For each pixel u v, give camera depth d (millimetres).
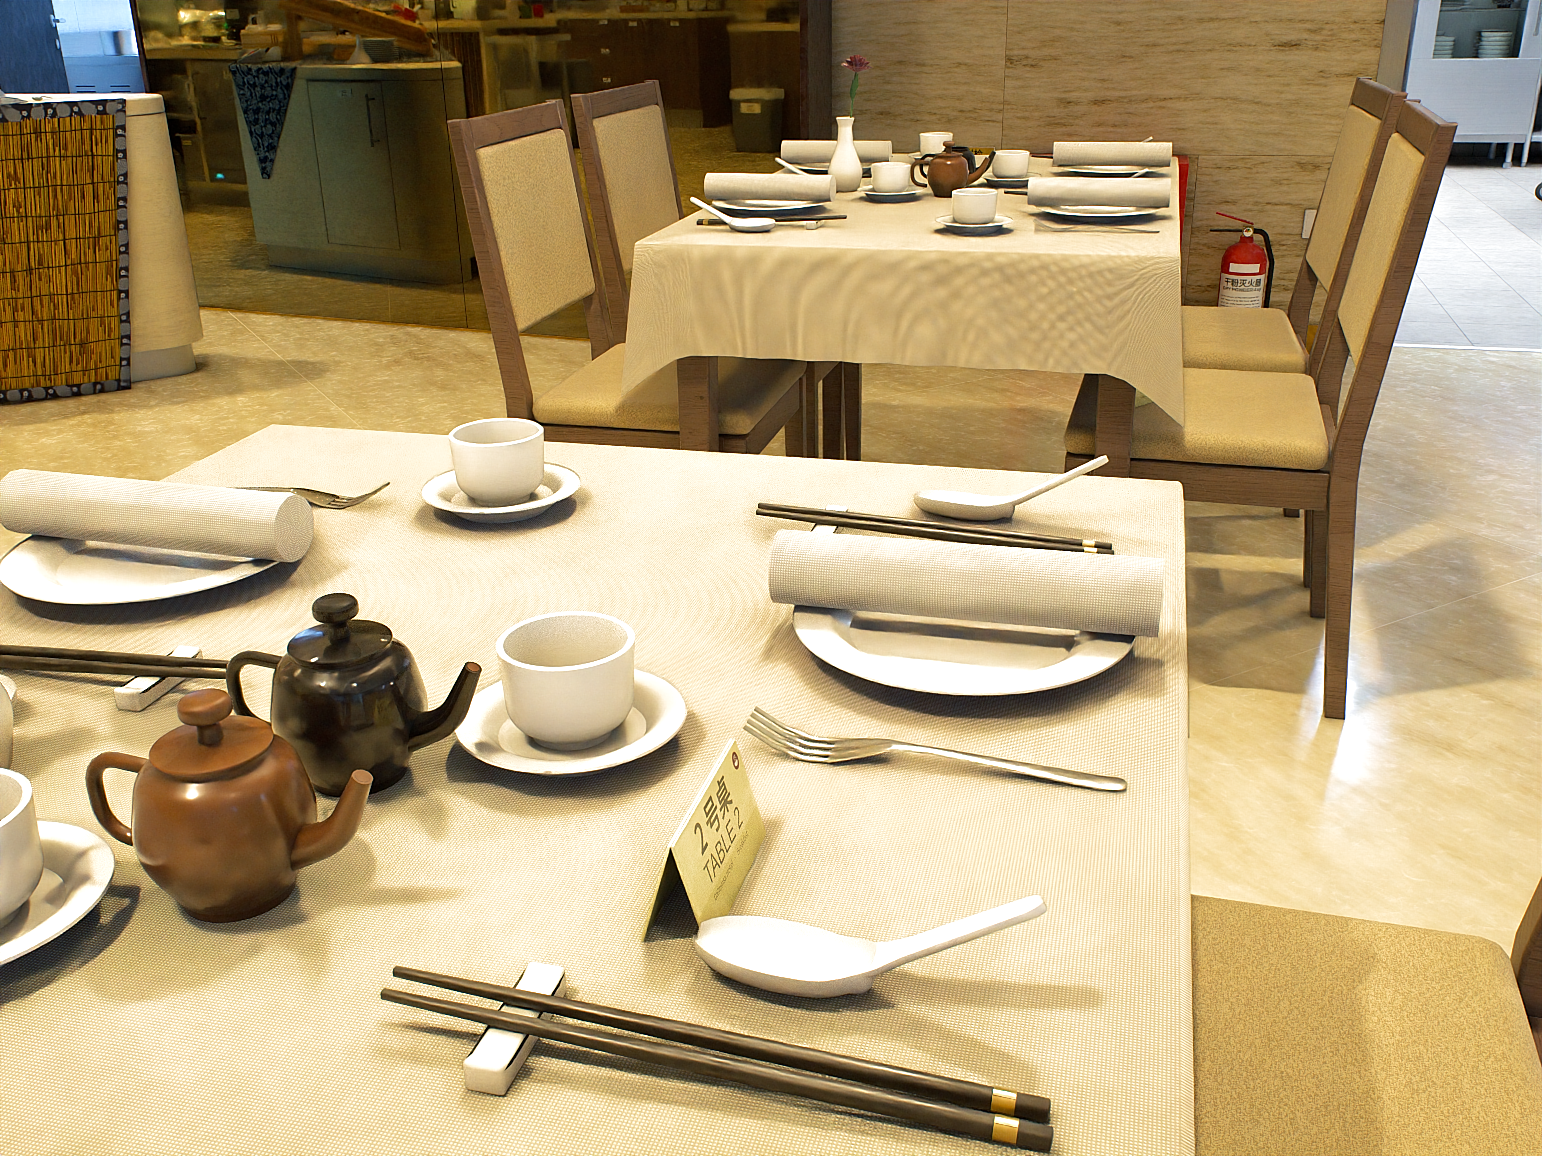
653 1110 502
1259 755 2202
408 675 693
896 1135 488
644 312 2224
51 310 4226
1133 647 838
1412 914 1825
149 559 981
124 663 809
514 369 2458
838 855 645
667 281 2201
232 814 580
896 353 2146
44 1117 505
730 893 612
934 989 559
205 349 4864
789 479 1134
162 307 4411
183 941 597
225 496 936
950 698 784
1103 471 2184
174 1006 559
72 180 4159
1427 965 1019
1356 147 2623
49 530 978
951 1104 501
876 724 758
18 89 6022
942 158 2541
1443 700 2355
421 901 619
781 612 895
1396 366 4332
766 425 2541
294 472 1176
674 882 623
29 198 4118
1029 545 969
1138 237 2138
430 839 664
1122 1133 487
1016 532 986
